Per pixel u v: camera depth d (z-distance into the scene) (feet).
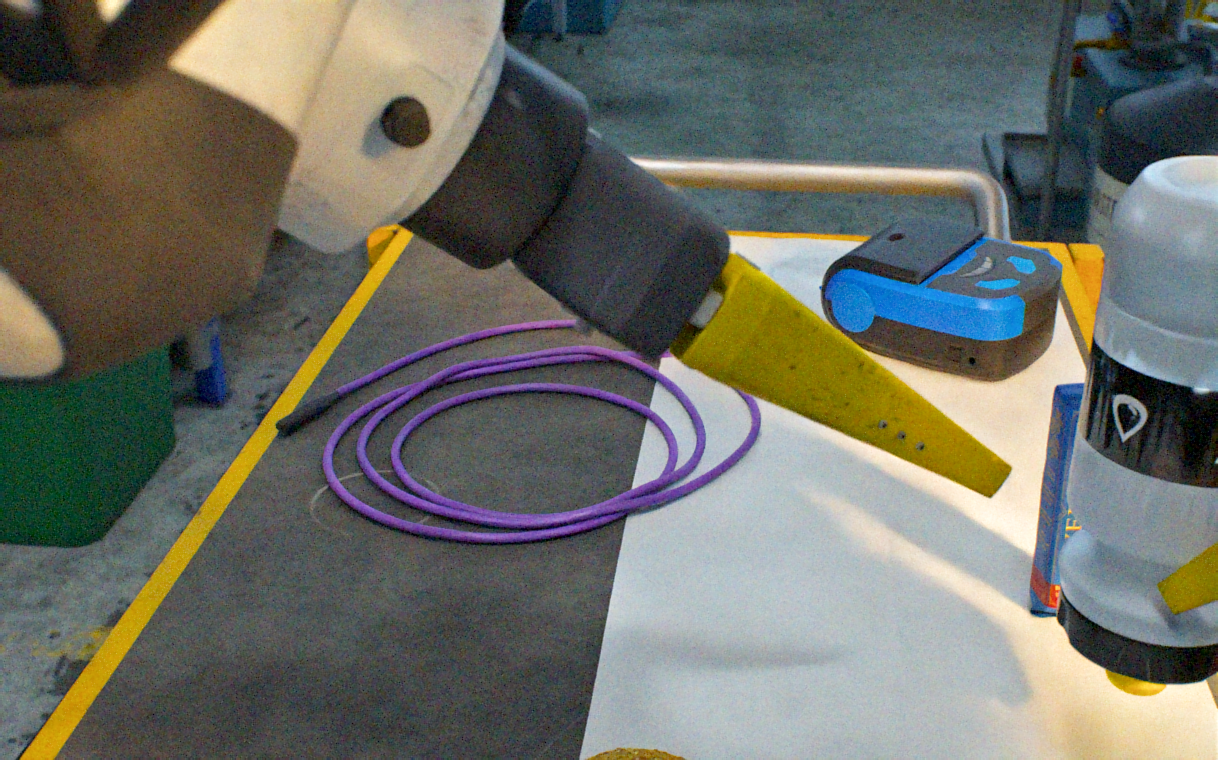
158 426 8.474
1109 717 2.017
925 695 2.058
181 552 2.401
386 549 2.406
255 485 2.591
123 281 0.734
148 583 2.322
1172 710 2.032
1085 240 8.929
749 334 1.268
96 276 0.723
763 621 2.216
